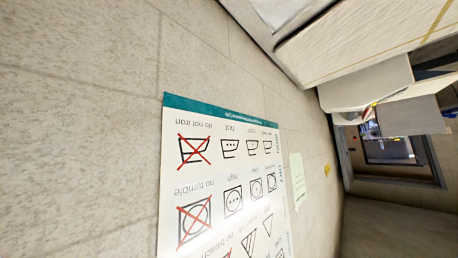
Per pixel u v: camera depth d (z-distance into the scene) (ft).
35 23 0.433
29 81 0.407
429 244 3.884
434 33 1.550
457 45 5.141
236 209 0.958
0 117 0.364
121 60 0.593
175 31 0.830
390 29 1.462
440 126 2.737
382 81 2.398
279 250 1.309
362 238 4.268
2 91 0.372
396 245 3.910
